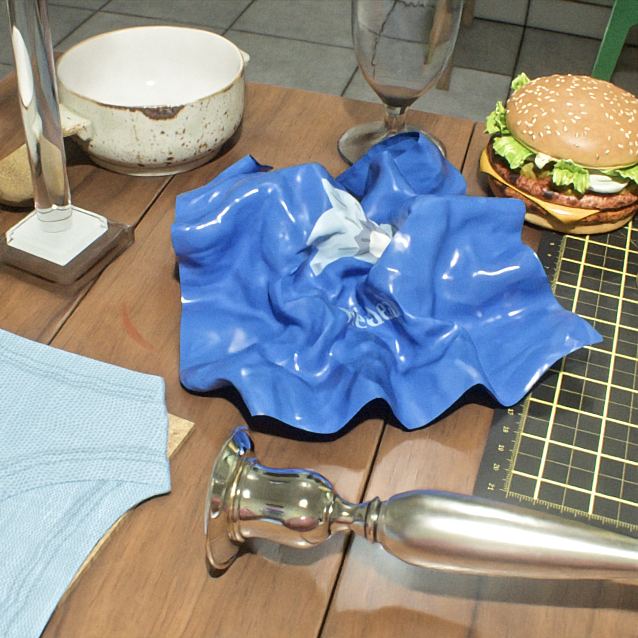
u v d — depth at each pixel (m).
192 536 0.403
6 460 0.420
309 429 0.434
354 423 0.459
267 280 0.502
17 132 0.654
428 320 0.474
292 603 0.380
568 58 2.597
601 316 0.526
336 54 2.525
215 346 0.489
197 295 0.519
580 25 2.702
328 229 0.489
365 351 0.469
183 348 0.488
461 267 0.494
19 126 0.661
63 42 2.512
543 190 0.565
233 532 0.371
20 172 0.550
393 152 0.570
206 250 0.495
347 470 0.436
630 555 0.339
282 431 0.452
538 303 0.505
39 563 0.381
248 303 0.511
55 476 0.415
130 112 0.571
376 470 0.437
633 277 0.555
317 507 0.363
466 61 2.538
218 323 0.497
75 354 0.480
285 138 0.664
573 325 0.479
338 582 0.390
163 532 0.404
